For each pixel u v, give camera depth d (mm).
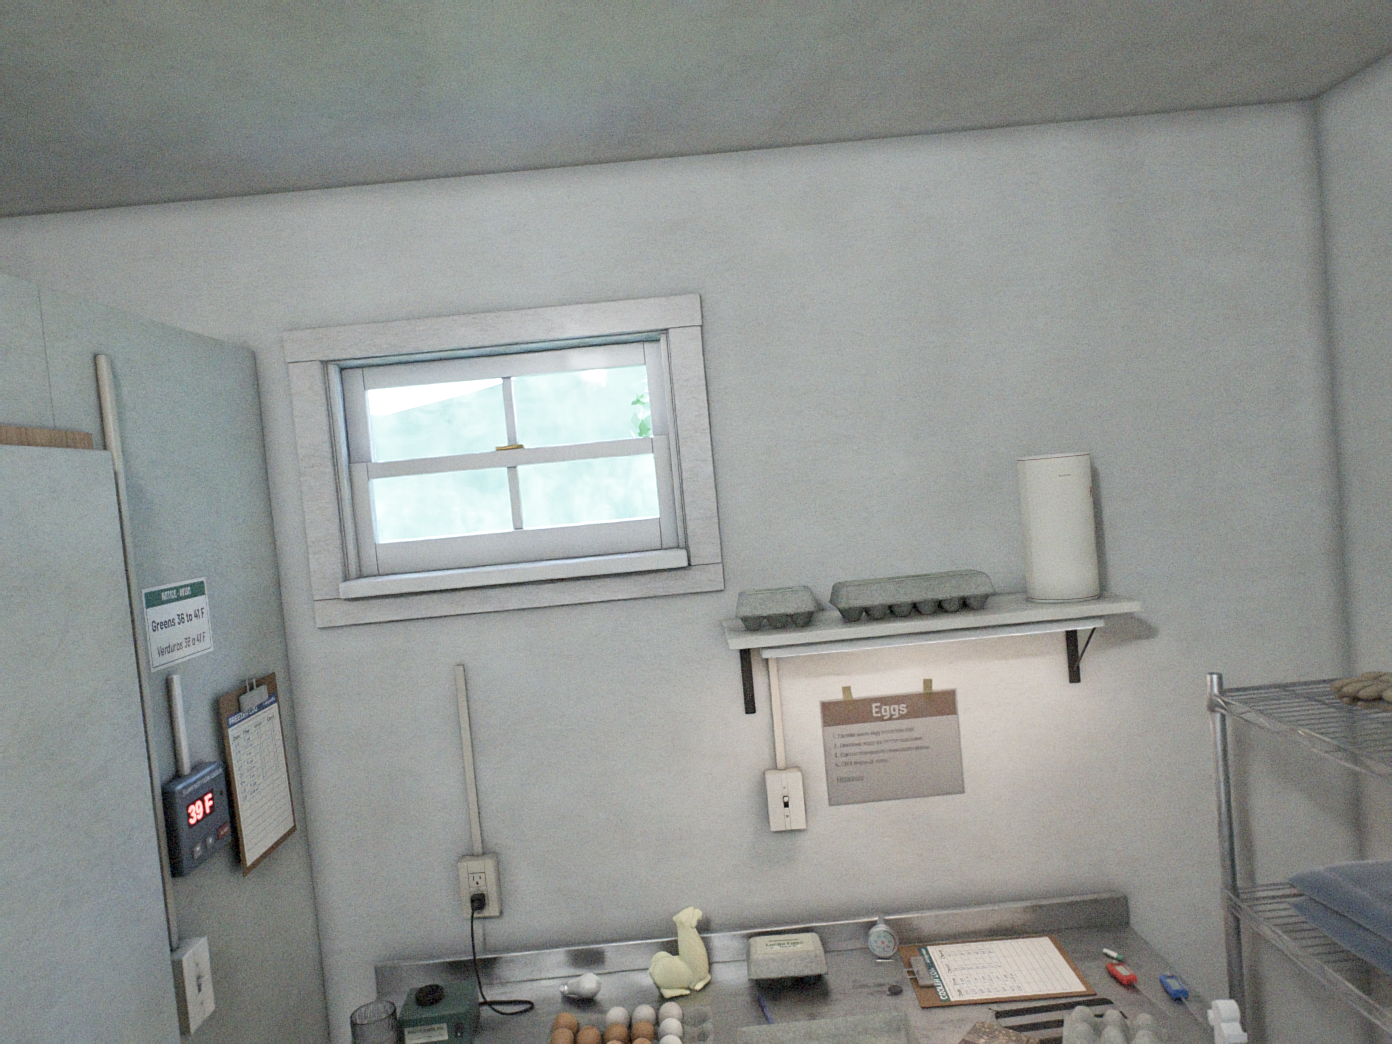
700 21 1395
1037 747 2028
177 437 1639
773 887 2035
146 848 1344
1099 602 1789
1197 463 2007
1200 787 2035
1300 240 1990
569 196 1971
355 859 2023
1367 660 1973
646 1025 1685
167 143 1659
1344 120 1897
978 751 2027
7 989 1060
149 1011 1316
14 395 1243
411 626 2004
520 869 2028
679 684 2015
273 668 1927
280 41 1340
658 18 1374
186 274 1969
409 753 2015
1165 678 2025
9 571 1123
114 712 1299
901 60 1596
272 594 1954
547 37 1401
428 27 1339
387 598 1981
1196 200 1984
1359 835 2043
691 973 1892
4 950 1061
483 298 1978
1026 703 2024
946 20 1465
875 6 1399
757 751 2022
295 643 2003
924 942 2001
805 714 2020
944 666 2019
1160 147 1979
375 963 2033
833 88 1687
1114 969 1804
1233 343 1997
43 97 1443
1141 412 2001
